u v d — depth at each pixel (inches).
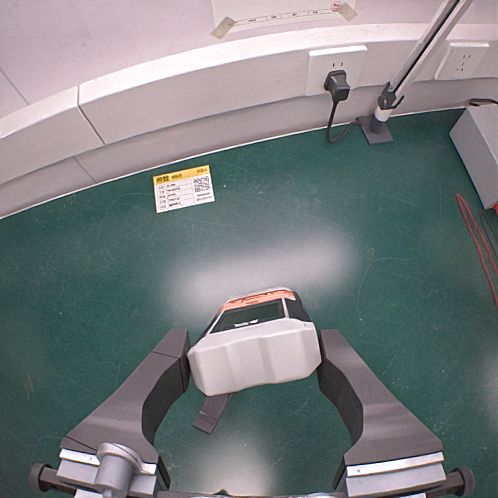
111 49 14.74
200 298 21.33
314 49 16.08
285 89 18.72
